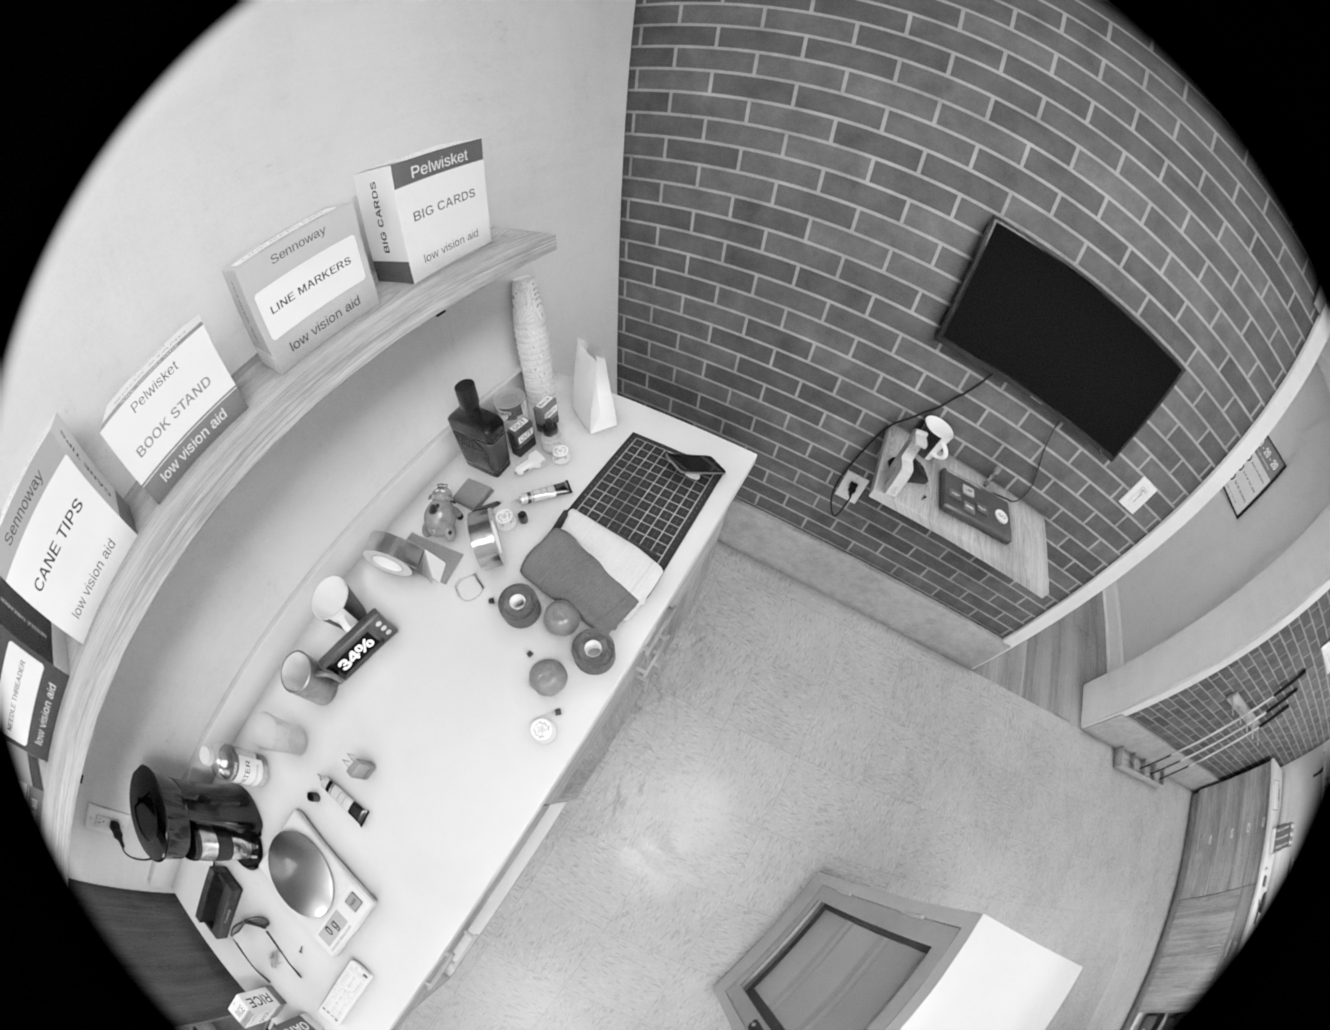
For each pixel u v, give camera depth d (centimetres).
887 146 57.4
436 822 54.3
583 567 77.7
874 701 161.5
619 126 75.4
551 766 62.5
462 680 68.1
